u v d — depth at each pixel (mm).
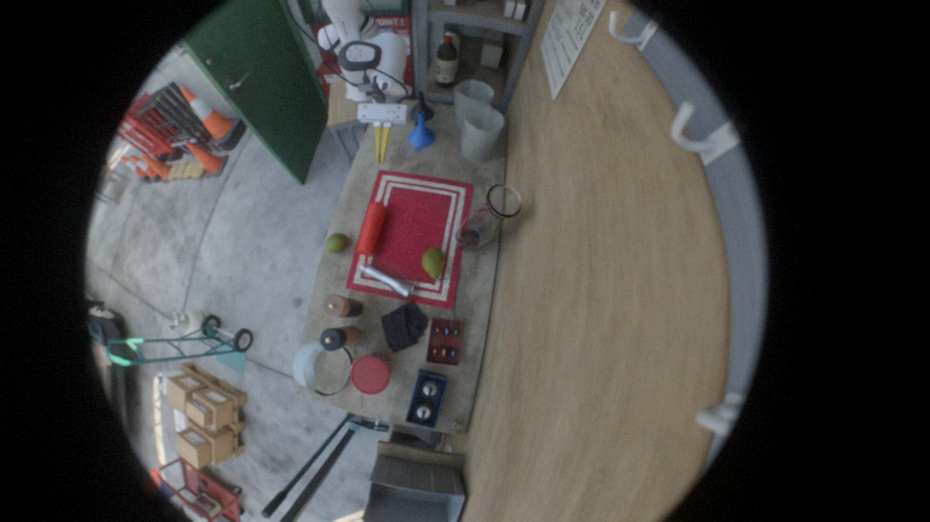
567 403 216
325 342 478
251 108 936
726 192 64
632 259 167
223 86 686
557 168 347
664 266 129
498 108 827
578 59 250
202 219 1691
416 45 1121
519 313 432
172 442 1219
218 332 1482
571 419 199
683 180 108
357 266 666
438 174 732
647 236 150
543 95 419
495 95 824
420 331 629
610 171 205
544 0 341
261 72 892
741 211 55
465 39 941
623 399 141
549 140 386
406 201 707
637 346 143
